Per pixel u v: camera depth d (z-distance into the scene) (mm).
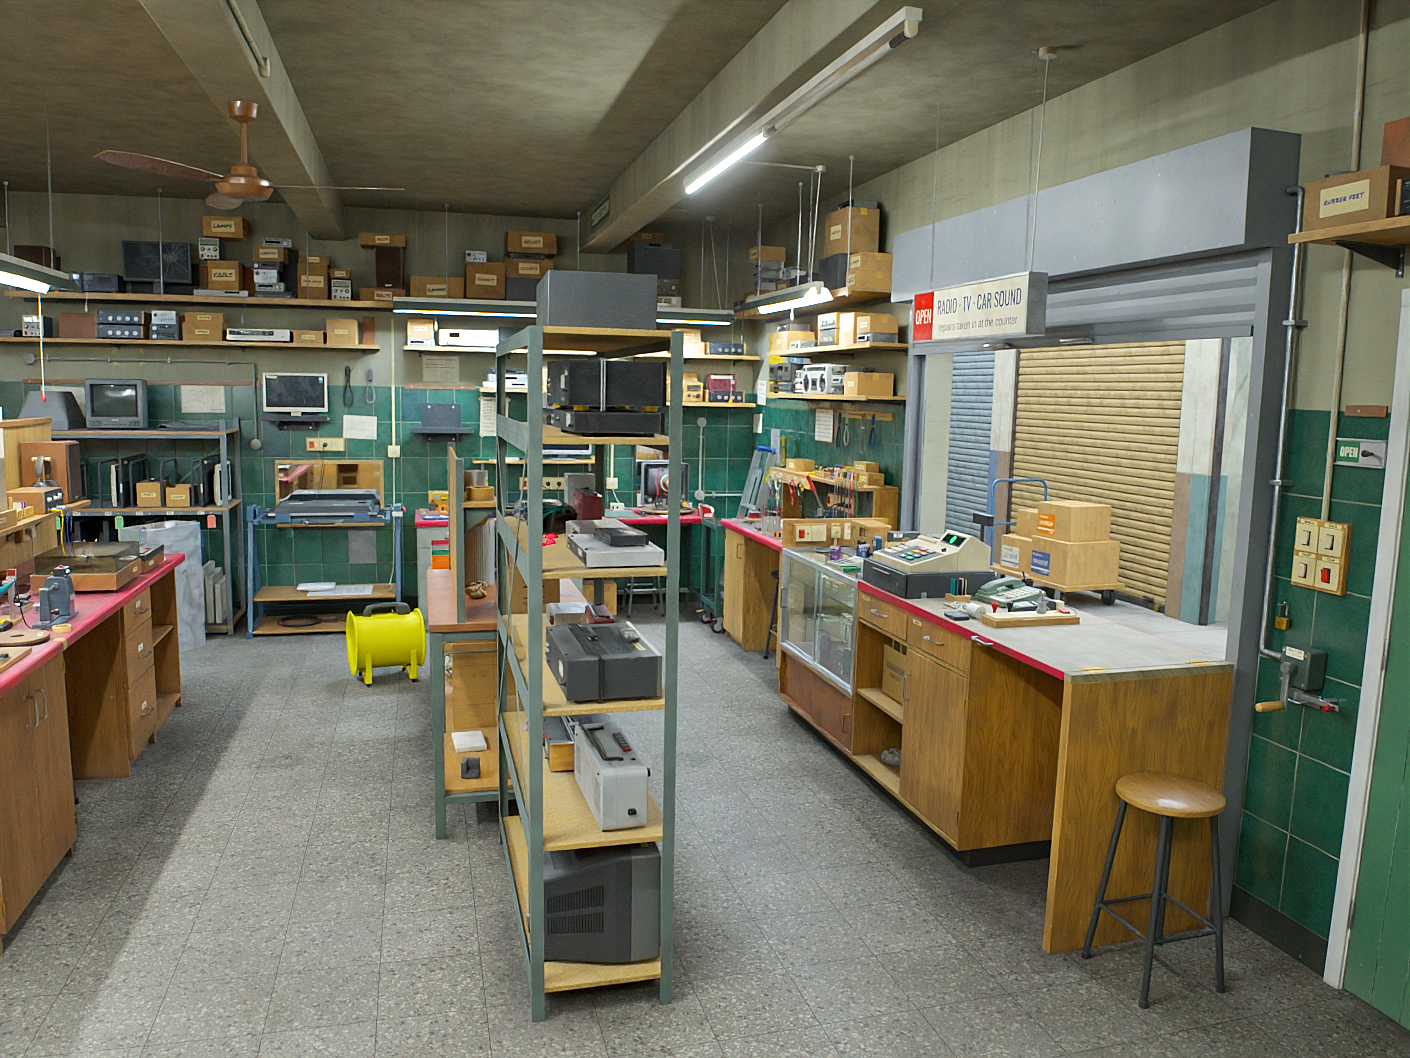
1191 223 3314
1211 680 3232
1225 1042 2747
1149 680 3164
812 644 5611
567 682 2732
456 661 4633
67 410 6737
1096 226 3794
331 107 4747
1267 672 3288
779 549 6087
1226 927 3373
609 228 6692
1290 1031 2793
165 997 2844
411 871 3673
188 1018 2752
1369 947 2906
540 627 2661
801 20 3235
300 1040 2682
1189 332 3485
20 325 6949
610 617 3252
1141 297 3754
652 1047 2708
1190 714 3227
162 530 6339
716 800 4401
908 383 5561
